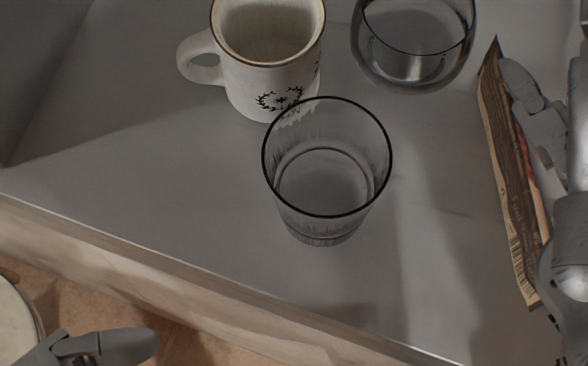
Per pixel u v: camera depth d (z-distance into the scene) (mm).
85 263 990
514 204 510
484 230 548
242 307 836
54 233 850
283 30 573
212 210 556
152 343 421
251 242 548
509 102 517
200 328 1200
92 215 556
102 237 567
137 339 417
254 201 558
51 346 412
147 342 418
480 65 592
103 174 566
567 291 365
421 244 545
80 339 414
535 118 436
